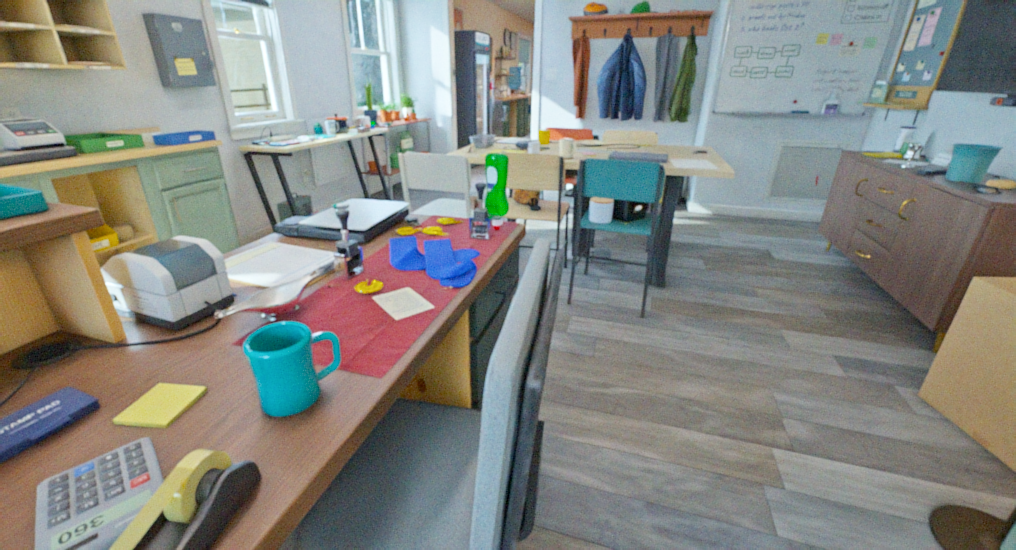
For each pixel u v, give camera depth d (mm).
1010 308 1448
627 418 1651
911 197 2232
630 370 1926
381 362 699
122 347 739
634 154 2567
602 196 2244
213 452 443
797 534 1226
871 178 2625
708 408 1698
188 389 627
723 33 3640
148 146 2254
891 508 1304
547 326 557
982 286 1535
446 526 745
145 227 2332
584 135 3546
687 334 2196
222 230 2624
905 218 2239
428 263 1055
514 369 454
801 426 1610
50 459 520
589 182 2236
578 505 1311
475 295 976
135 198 2272
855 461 1463
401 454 904
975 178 2043
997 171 2262
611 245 3379
